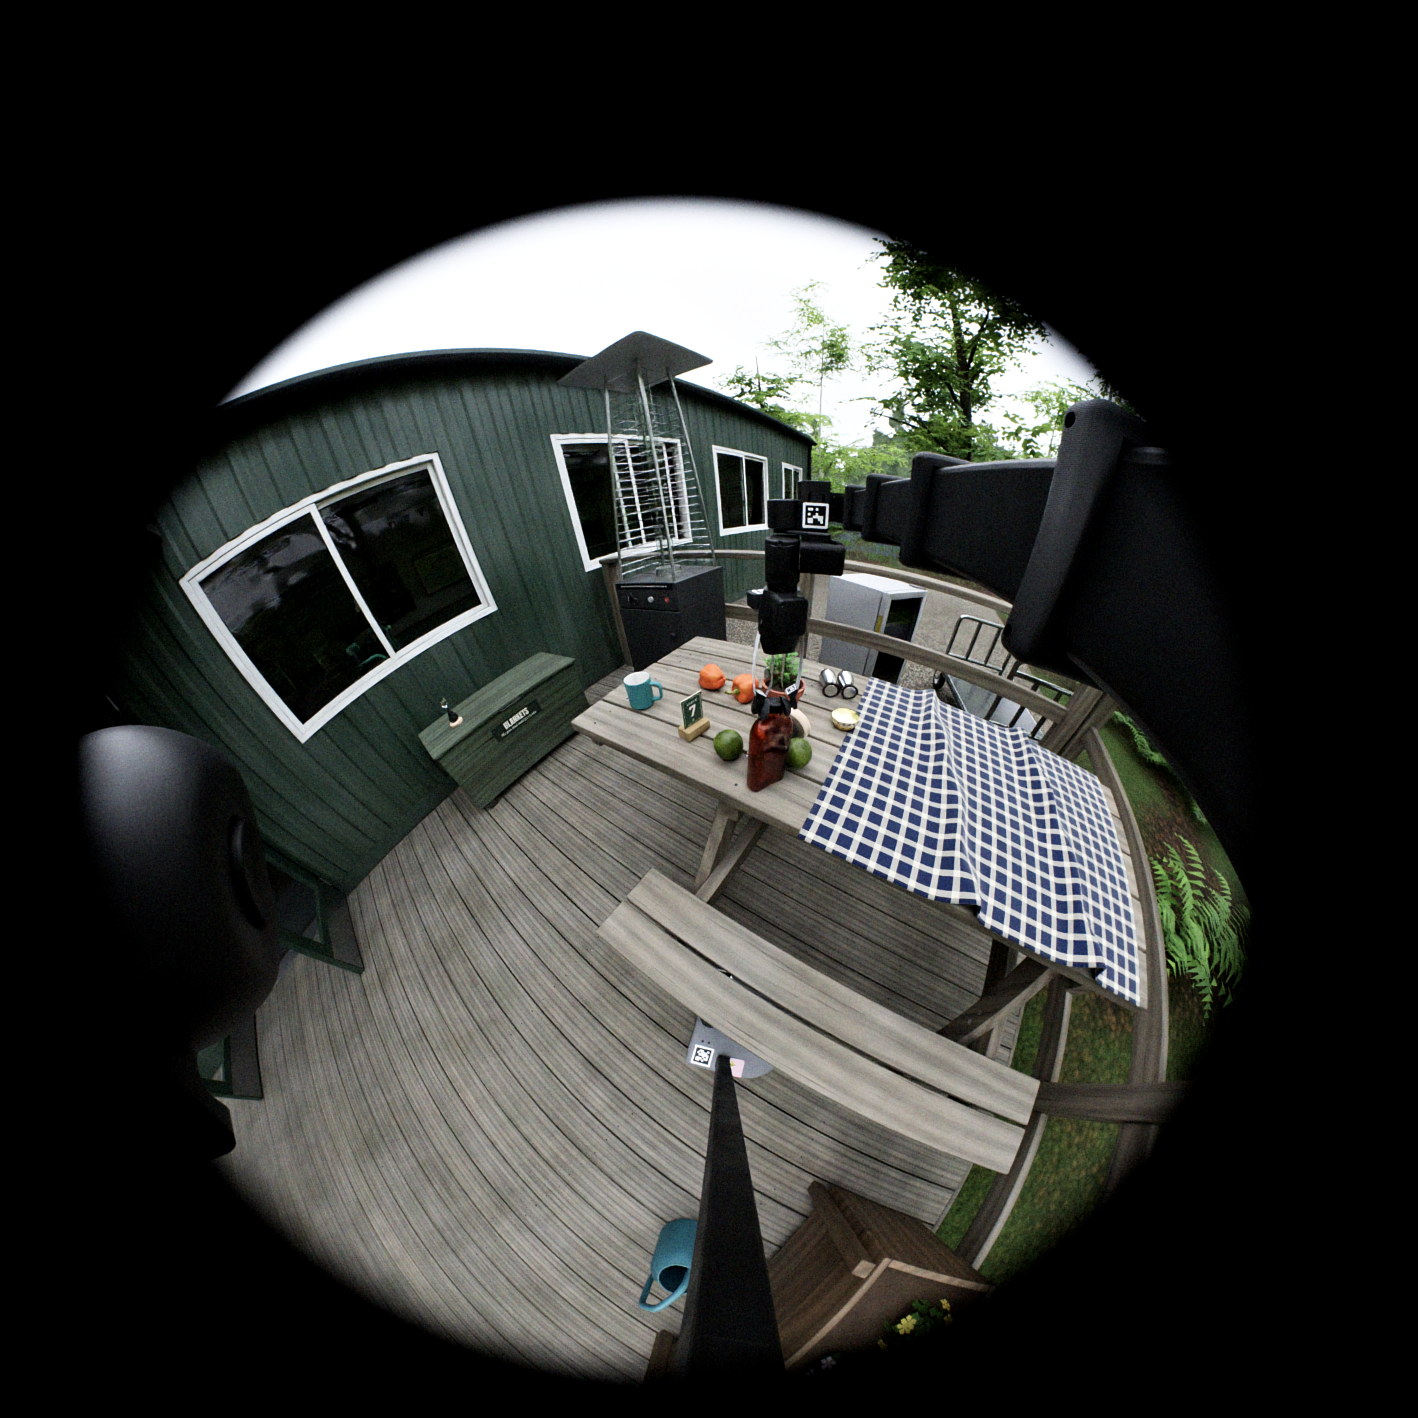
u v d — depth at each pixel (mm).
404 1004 994
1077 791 470
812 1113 658
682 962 700
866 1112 396
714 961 693
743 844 941
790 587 320
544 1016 984
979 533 51
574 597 2064
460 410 750
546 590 1866
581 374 590
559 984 1069
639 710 911
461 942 1210
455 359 477
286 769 960
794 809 605
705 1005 624
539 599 1859
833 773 646
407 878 1489
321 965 1095
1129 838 407
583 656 2419
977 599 828
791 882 1237
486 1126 675
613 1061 863
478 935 1231
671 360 576
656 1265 284
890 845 511
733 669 1007
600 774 1827
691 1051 757
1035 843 429
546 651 2124
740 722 808
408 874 1508
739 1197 113
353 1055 782
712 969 679
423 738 1486
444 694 1646
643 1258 354
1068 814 441
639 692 854
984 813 506
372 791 1457
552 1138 667
